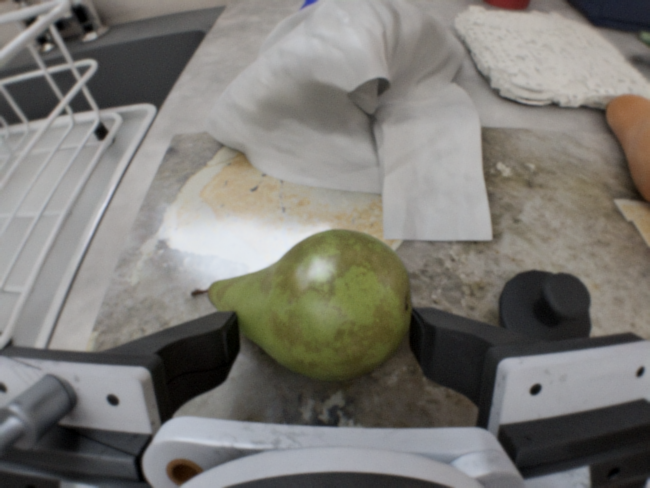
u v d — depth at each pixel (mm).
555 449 56
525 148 219
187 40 450
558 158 212
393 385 143
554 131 228
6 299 204
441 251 178
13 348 67
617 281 161
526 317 142
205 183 217
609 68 247
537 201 193
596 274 164
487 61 261
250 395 144
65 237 231
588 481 51
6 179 161
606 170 205
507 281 154
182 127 256
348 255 115
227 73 297
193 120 260
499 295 162
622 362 62
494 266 171
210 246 189
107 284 181
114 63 474
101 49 453
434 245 181
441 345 113
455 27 319
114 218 208
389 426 134
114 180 240
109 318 168
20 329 191
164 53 466
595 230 179
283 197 206
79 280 184
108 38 464
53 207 250
